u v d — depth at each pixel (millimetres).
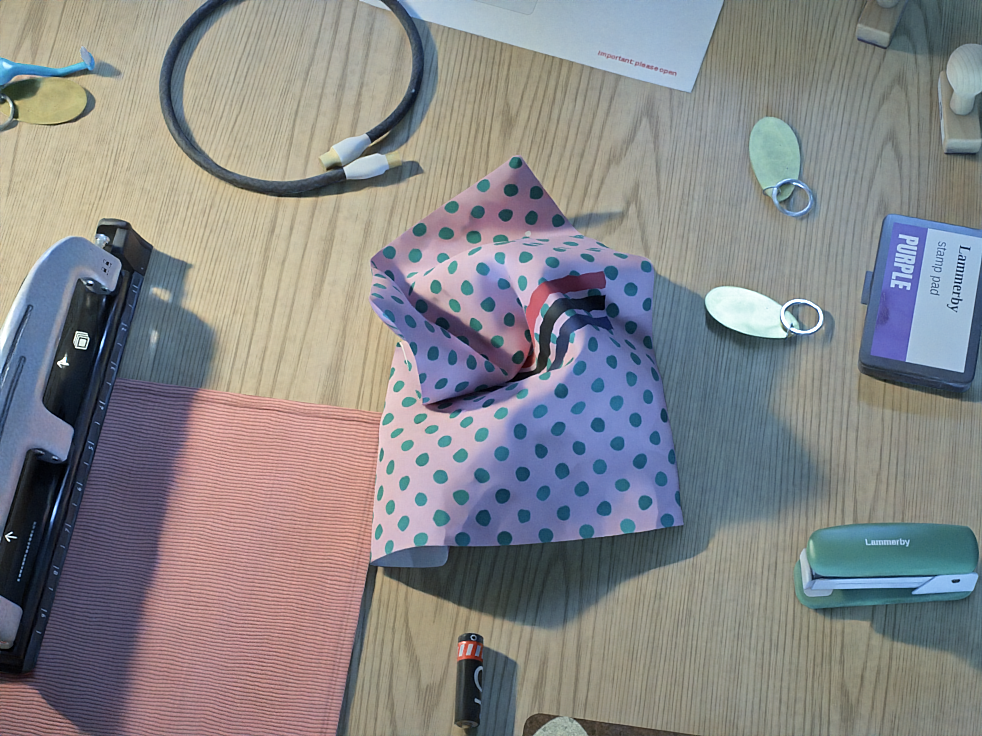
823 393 1410
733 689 1331
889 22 1503
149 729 1323
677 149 1486
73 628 1349
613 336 1381
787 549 1367
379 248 1458
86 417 1394
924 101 1499
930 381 1402
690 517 1377
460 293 1403
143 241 1451
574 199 1471
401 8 1526
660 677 1335
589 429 1358
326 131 1496
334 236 1463
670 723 1323
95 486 1388
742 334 1428
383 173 1482
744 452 1394
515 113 1499
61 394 1400
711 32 1523
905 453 1393
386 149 1489
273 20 1533
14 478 1335
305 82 1512
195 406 1409
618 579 1361
